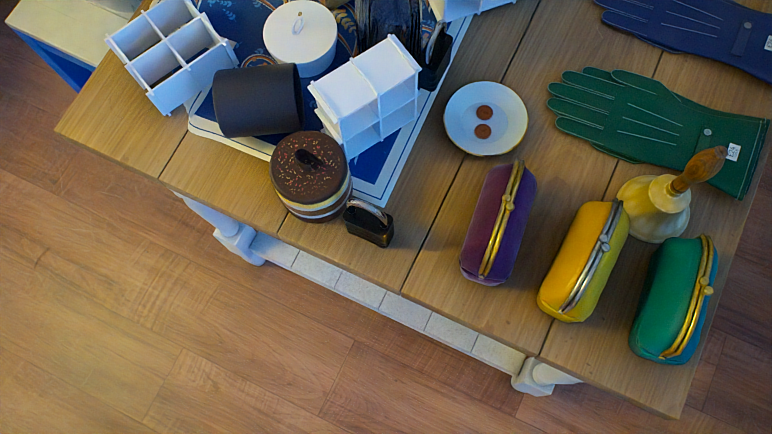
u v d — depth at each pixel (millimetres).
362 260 700
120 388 1441
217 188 735
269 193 730
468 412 1388
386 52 651
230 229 1234
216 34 736
